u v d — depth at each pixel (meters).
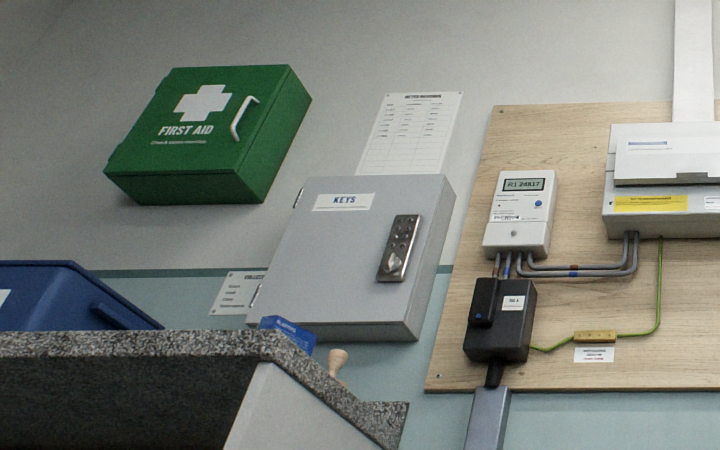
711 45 1.789
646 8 2.002
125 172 1.539
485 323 1.292
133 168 1.540
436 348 1.350
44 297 1.112
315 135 1.755
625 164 1.450
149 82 1.916
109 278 1.517
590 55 1.888
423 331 1.397
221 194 1.598
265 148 1.635
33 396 1.025
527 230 1.445
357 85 1.863
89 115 1.846
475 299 1.317
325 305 1.345
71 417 1.098
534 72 1.858
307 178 1.667
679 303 1.383
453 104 1.795
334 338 1.378
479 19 2.011
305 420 0.979
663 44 1.901
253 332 0.914
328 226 1.463
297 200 1.511
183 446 1.211
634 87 1.802
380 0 2.094
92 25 2.093
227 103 1.656
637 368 1.303
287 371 0.936
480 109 1.781
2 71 1.953
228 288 1.482
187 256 1.543
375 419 1.169
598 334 1.334
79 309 1.164
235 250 1.546
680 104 1.663
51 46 2.039
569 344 1.341
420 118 1.770
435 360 1.335
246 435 0.855
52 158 1.754
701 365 1.300
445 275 1.476
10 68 1.975
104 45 2.029
